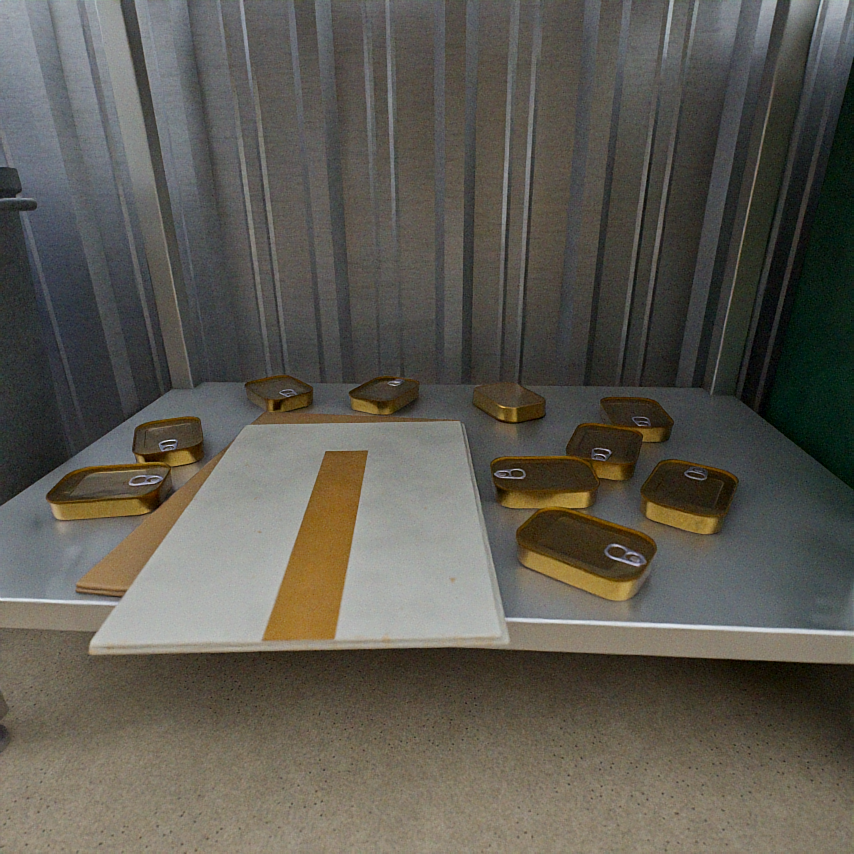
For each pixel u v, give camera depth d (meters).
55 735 0.560
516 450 0.683
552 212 0.894
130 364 1.048
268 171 0.900
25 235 0.967
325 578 0.430
